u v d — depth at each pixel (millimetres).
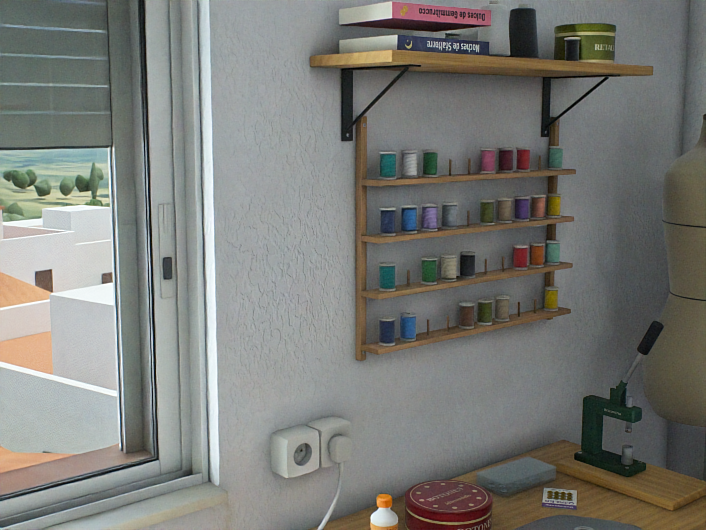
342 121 1618
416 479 1847
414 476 1842
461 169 1829
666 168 2297
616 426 2284
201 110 1474
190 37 1453
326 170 1613
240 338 1537
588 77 1890
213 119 1457
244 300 1533
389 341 1683
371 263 1704
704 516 1710
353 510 1746
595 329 2181
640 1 2148
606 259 2177
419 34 1716
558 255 1970
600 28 1811
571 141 2042
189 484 1541
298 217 1585
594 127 2090
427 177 1697
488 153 1801
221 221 1487
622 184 2185
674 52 2261
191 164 1487
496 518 1700
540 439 2093
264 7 1494
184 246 1520
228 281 1509
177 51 1472
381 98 1675
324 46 1579
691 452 2395
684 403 1944
